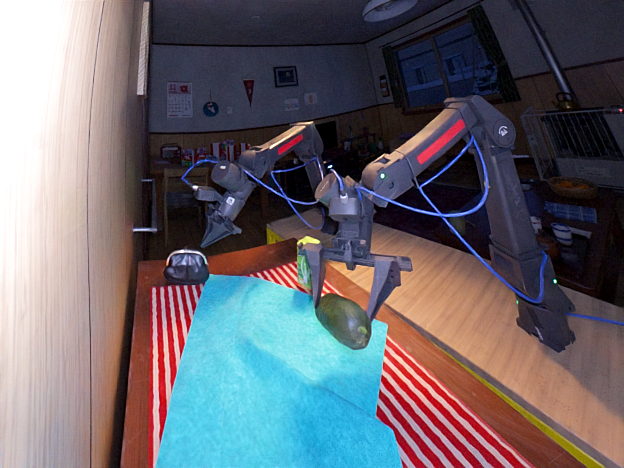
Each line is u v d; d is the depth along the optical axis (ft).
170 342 0.579
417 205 4.422
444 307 0.505
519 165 3.753
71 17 0.483
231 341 0.560
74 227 0.375
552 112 3.096
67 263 0.296
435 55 8.637
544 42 3.777
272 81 11.856
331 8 8.423
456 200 3.791
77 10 0.522
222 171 1.517
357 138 10.109
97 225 0.554
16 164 0.227
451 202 3.815
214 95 11.080
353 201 0.738
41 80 0.334
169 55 11.682
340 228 0.795
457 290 0.556
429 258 0.866
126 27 1.480
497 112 0.700
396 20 10.241
